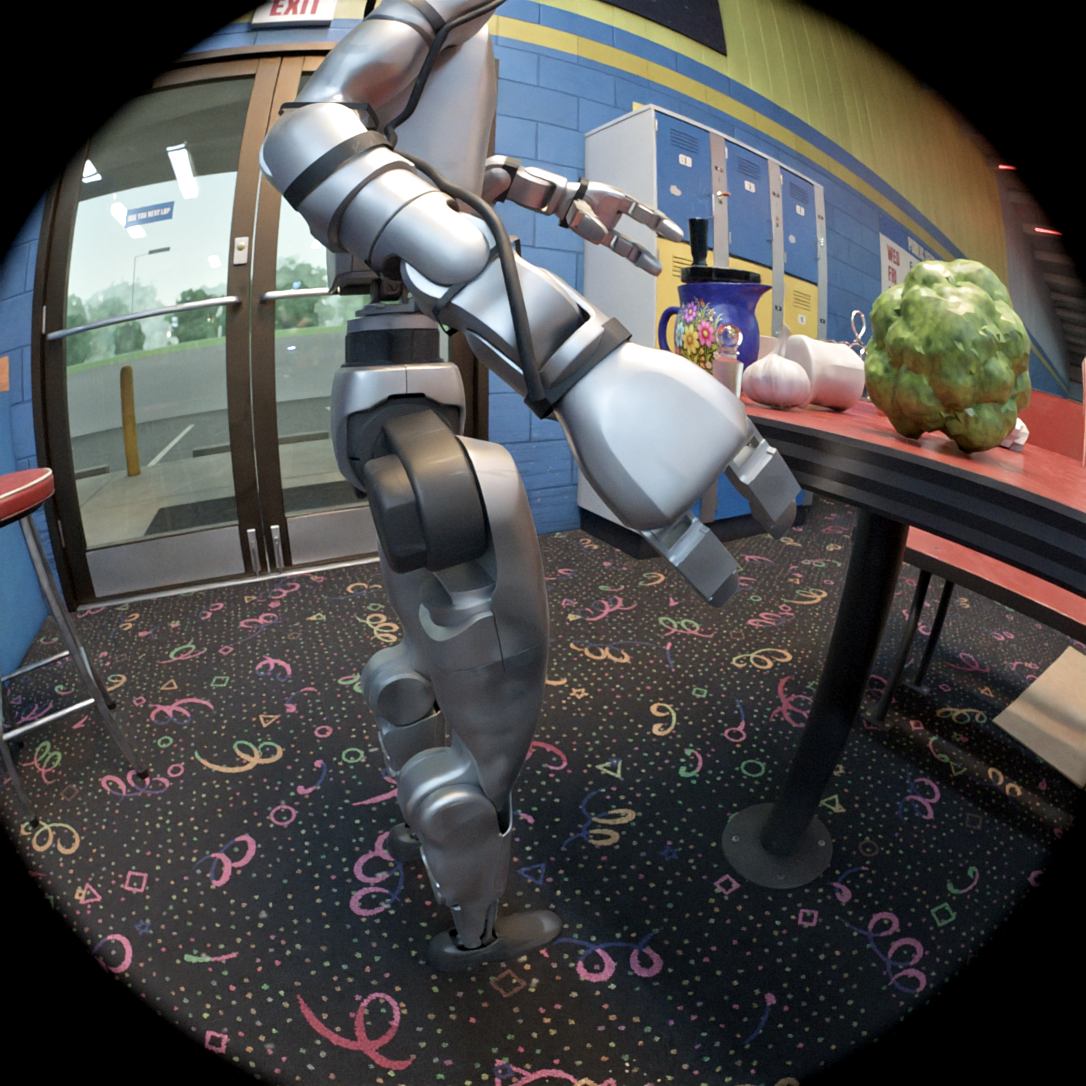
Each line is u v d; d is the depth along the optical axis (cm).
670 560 27.9
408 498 36.4
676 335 57.0
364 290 49.2
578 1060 44.9
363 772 100.0
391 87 25.3
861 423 39.3
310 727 111.8
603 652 148.5
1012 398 24.4
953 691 118.5
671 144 158.6
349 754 104.8
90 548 150.9
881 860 71.9
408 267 24.5
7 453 114.3
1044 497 17.3
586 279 208.9
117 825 70.8
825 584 192.4
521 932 63.8
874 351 31.8
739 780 98.7
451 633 41.5
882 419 48.3
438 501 36.9
